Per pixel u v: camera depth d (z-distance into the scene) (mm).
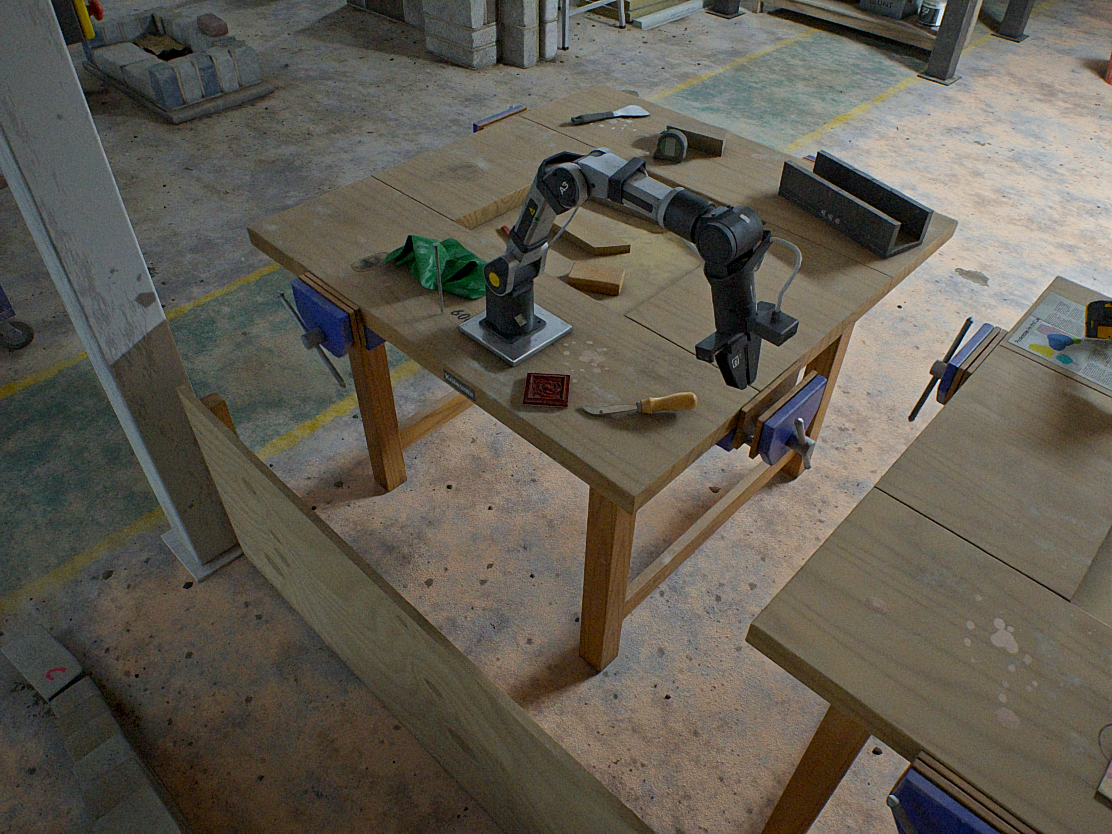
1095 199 3700
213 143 3967
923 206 1720
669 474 1282
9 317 2654
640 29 5264
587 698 1878
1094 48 5289
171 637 1972
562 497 2325
